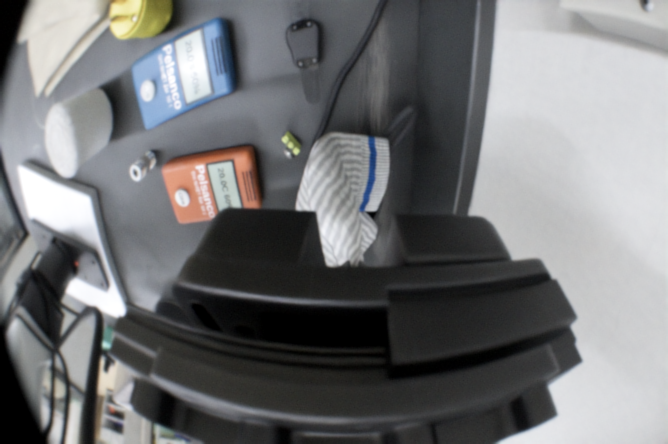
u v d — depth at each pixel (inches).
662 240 2.22
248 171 7.04
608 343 3.25
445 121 7.27
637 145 2.56
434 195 8.94
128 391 13.14
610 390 2.93
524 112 5.07
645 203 2.54
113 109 3.86
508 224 6.36
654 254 2.38
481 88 5.82
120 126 4.32
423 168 9.46
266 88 6.72
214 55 4.82
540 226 5.20
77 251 3.61
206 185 6.53
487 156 6.78
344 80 7.67
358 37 7.06
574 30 3.12
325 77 7.36
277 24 5.82
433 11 6.39
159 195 6.36
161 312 7.67
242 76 6.16
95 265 4.52
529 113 4.92
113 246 5.69
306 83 7.21
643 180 2.54
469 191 7.54
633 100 2.43
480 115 6.24
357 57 7.23
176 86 4.62
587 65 3.14
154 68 3.92
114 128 4.17
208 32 4.39
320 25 6.39
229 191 6.99
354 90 7.98
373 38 7.25
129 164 5.12
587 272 3.92
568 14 3.10
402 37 7.57
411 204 11.40
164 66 4.10
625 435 2.10
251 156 7.00
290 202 9.13
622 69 2.46
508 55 5.04
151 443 39.63
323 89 7.55
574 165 4.01
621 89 2.61
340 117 8.29
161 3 3.02
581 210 3.99
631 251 2.88
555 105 4.16
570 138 3.98
